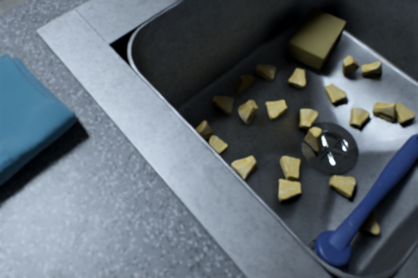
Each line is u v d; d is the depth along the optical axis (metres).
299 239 0.334
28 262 0.324
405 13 0.595
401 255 0.339
